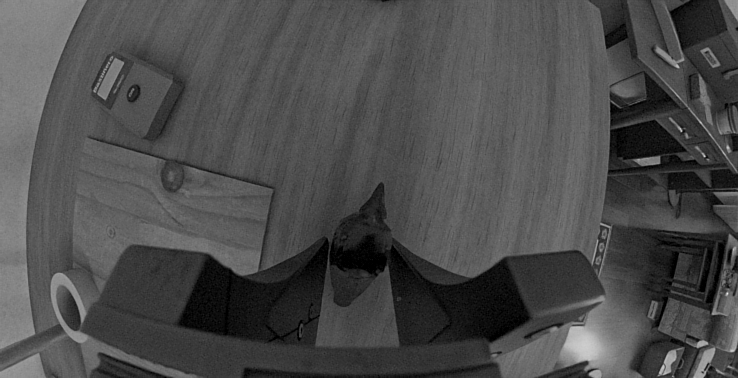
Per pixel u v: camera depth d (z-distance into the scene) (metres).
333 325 0.179
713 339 0.686
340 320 0.179
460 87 0.184
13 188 0.129
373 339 0.181
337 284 0.139
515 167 0.188
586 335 1.143
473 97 0.185
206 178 0.168
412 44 0.181
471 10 0.185
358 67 0.179
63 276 0.130
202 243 0.168
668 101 0.404
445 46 0.183
